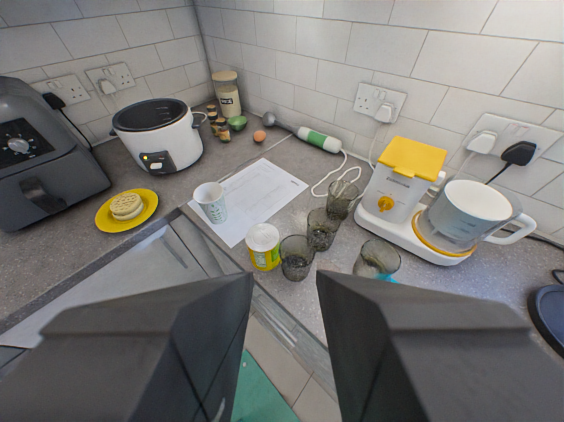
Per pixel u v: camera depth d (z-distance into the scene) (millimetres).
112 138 924
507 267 501
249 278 117
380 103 630
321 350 556
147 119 779
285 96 867
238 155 824
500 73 444
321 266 511
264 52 810
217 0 814
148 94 948
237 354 86
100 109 849
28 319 503
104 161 813
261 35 775
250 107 1058
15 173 514
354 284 66
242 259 527
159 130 627
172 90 1015
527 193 530
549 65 398
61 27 675
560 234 534
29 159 515
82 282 559
